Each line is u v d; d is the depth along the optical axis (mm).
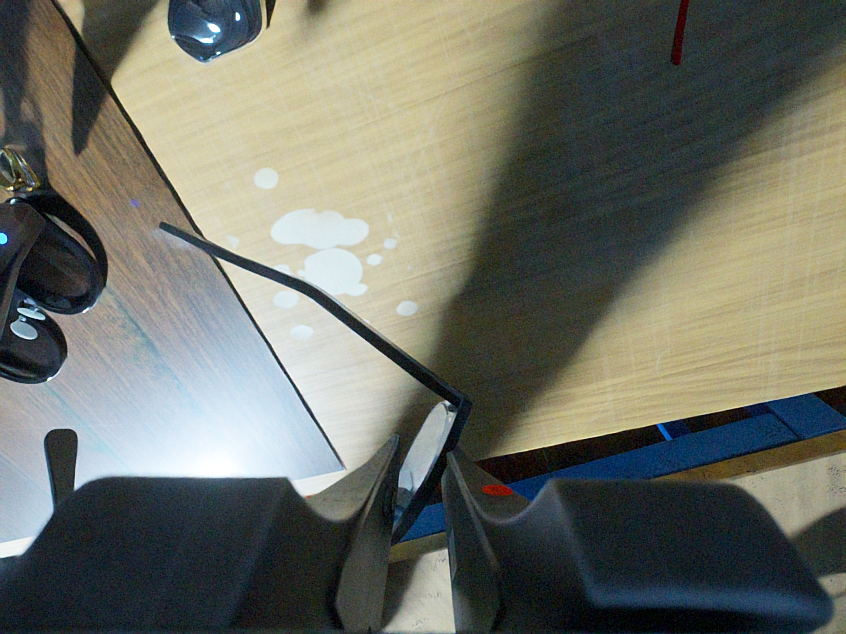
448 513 116
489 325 222
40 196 196
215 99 173
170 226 137
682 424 635
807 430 268
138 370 247
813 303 207
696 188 182
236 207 196
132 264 212
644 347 225
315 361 239
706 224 190
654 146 175
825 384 232
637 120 170
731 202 185
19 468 298
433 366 238
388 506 109
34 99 175
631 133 172
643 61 160
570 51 159
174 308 224
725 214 187
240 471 289
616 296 210
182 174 189
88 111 176
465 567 83
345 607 58
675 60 155
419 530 343
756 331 217
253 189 191
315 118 175
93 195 194
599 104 168
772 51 156
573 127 172
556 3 152
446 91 168
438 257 204
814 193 181
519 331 223
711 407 244
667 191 183
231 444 276
